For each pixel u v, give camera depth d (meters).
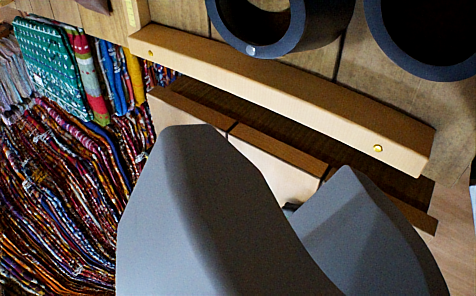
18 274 0.984
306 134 0.444
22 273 0.991
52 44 0.836
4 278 0.954
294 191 0.420
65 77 0.915
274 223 0.069
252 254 0.059
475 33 0.193
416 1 0.212
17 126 1.314
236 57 0.352
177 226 0.063
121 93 1.023
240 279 0.053
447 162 0.288
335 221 0.123
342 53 0.293
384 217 0.104
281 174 0.413
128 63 0.988
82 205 1.209
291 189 0.421
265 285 0.054
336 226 0.121
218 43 0.376
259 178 0.083
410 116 0.288
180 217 0.063
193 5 0.363
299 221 0.147
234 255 0.057
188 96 0.503
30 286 1.053
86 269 1.396
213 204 0.067
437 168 0.302
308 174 0.381
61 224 1.145
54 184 1.067
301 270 0.061
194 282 0.057
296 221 0.150
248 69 0.335
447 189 1.220
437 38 0.221
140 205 0.091
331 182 0.137
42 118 1.302
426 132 0.272
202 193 0.068
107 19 0.490
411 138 0.266
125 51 0.954
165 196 0.072
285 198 0.444
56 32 0.783
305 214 0.145
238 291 0.051
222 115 0.449
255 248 0.060
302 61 0.328
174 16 0.395
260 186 0.080
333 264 0.119
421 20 0.220
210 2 0.263
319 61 0.315
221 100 0.495
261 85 0.318
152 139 1.441
